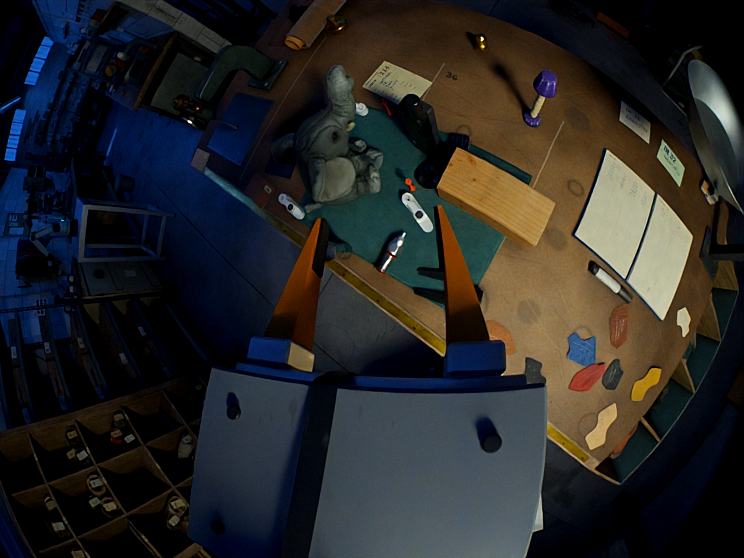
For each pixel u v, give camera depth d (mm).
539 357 422
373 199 571
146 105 1341
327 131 388
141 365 1881
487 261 471
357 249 595
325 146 401
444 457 59
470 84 447
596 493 741
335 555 51
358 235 592
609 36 545
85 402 1236
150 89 1281
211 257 2080
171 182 2382
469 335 85
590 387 357
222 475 75
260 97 711
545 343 417
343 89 330
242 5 1953
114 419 966
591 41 652
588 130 332
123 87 1463
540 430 52
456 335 86
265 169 705
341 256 582
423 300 535
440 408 67
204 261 2127
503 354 74
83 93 3311
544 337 418
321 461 68
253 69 632
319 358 1656
